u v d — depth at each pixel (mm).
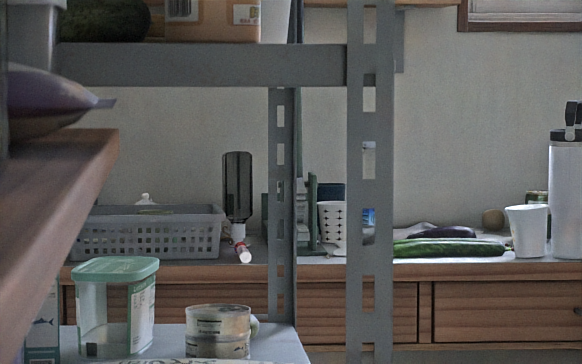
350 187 1122
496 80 3305
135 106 3247
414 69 3289
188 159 3266
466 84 3301
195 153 3266
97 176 730
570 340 2827
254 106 3268
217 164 3271
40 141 889
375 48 1115
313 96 3276
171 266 2720
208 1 1174
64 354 1795
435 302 2799
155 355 1788
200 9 1175
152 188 3264
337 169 3293
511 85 3309
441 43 3289
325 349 2795
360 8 1112
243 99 3264
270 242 2007
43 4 916
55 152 784
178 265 2721
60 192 549
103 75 1105
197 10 1175
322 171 3291
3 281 331
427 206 3316
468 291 2802
